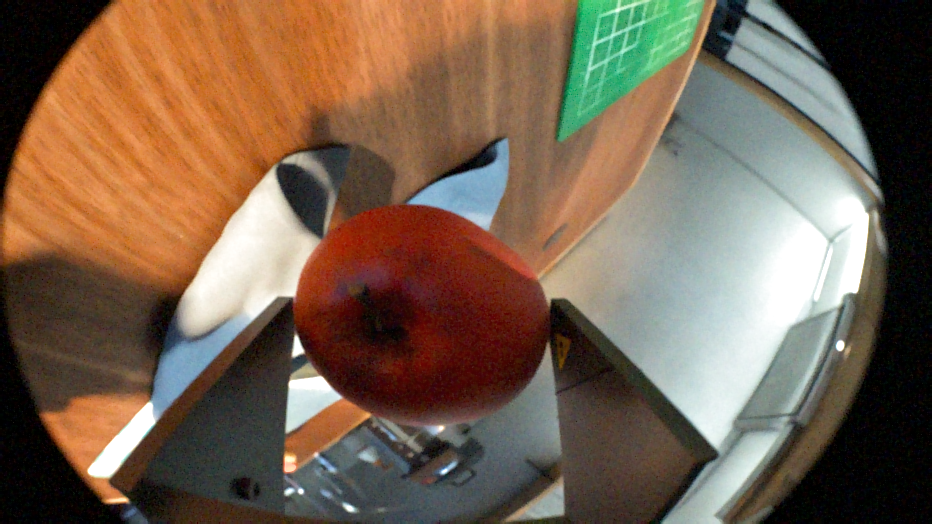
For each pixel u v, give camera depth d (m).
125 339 0.119
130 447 0.159
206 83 0.082
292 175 0.131
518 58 0.171
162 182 0.094
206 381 0.055
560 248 0.652
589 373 0.076
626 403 0.059
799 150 1.181
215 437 0.051
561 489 0.944
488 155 0.217
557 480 0.913
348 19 0.097
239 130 0.103
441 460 0.792
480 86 0.170
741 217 1.420
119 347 0.118
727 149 1.577
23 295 0.067
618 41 0.218
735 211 1.436
